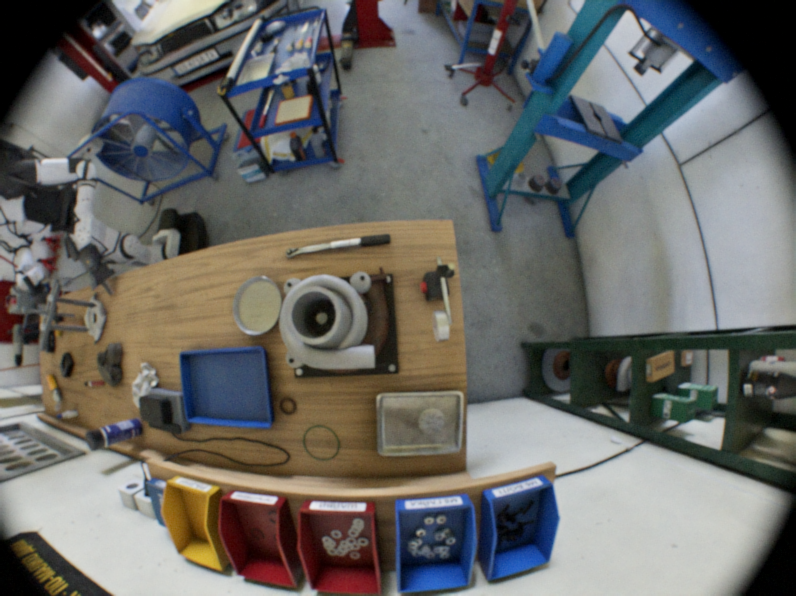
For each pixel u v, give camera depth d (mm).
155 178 1352
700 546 140
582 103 707
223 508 287
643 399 599
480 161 1525
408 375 645
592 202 1282
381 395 613
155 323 650
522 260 1537
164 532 309
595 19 283
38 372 1353
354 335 437
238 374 641
